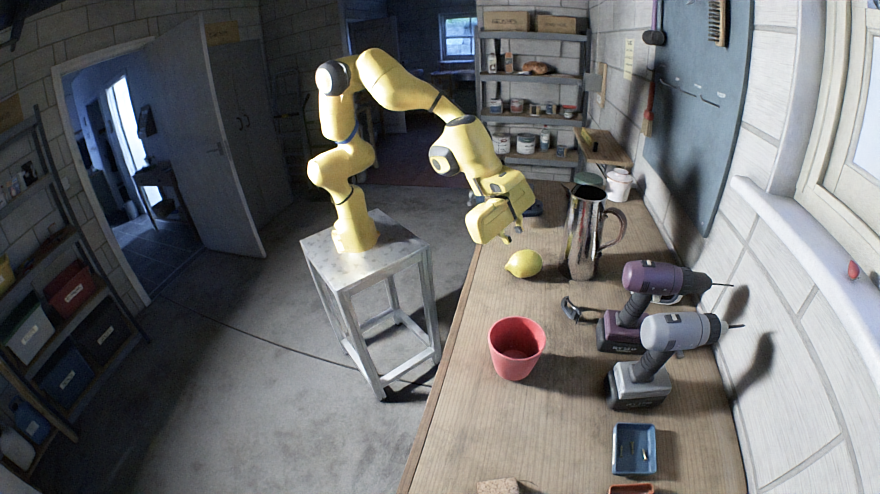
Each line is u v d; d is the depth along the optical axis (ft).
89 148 10.898
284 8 8.834
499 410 1.767
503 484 1.295
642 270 1.692
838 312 0.659
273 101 10.607
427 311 4.558
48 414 2.142
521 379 1.944
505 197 2.468
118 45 4.391
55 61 2.808
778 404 0.992
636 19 3.711
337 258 3.836
